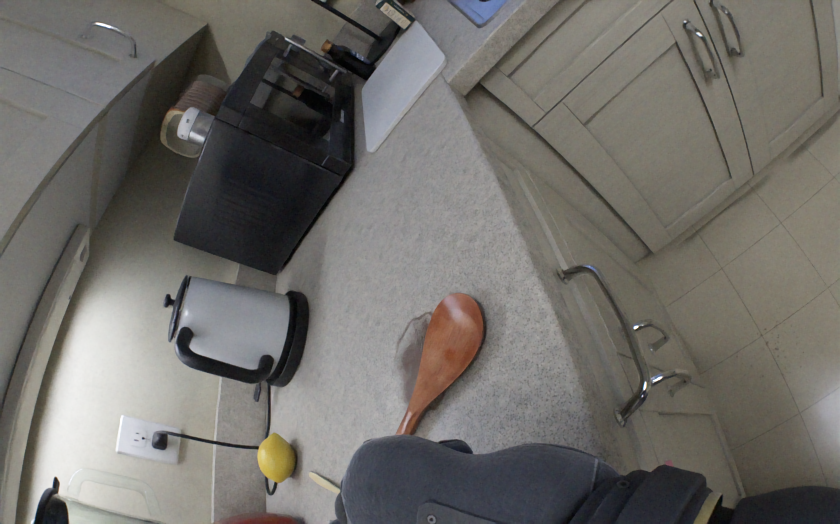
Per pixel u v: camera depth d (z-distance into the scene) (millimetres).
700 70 513
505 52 465
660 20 441
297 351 589
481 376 289
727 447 626
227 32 835
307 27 885
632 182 738
